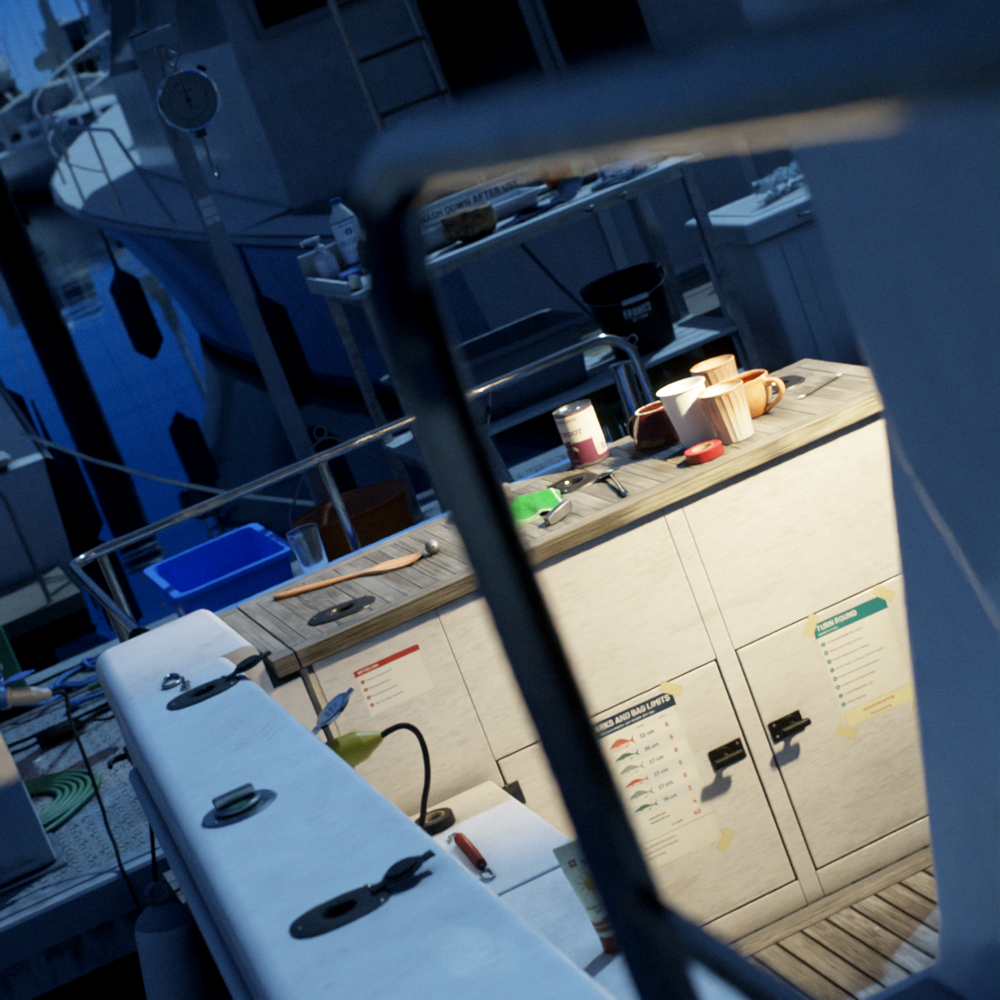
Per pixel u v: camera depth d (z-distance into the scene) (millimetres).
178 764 3609
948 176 1296
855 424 4419
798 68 586
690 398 4471
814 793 4480
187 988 5535
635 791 4375
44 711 7900
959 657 1935
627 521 4296
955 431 1418
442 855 2874
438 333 1089
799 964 4284
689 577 4359
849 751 4491
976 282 1317
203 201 8162
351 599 4350
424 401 1097
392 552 4577
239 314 8273
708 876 4437
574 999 2376
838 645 4460
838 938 4326
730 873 4449
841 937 4325
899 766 4525
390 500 7904
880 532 4458
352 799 3178
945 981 2178
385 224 1039
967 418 1396
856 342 8433
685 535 4347
